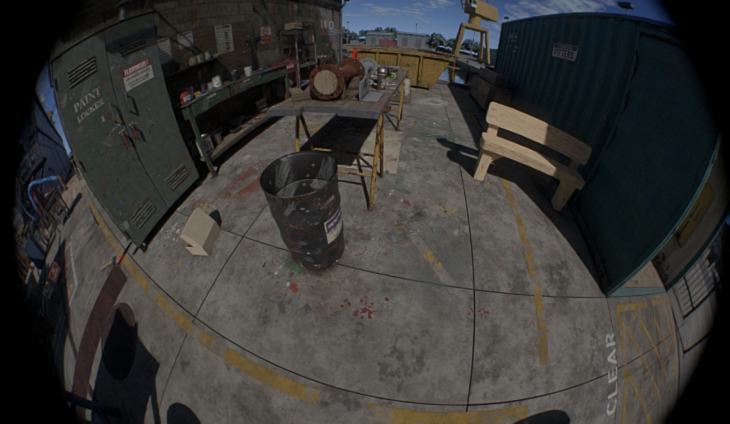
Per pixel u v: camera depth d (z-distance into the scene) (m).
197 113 1.383
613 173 0.999
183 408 0.460
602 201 1.161
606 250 1.045
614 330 0.690
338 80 1.006
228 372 0.711
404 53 4.069
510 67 3.368
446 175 1.930
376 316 1.021
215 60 1.630
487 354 0.840
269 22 2.284
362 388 0.754
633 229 0.741
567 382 0.586
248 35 1.884
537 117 2.541
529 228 1.474
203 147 1.598
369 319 1.009
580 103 1.422
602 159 1.144
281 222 0.904
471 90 4.644
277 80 3.171
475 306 1.046
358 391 0.742
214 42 1.543
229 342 0.830
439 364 0.831
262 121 2.448
